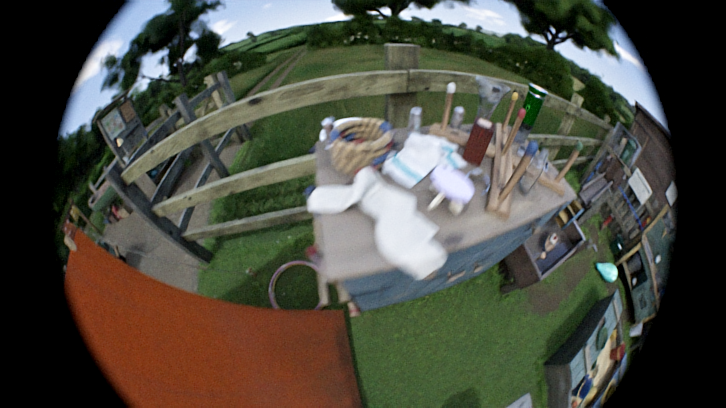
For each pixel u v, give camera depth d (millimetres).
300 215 1058
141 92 24518
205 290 1077
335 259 315
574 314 676
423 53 7190
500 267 1105
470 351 786
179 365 202
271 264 1247
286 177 819
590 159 1404
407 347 867
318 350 684
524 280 738
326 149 522
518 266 793
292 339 619
